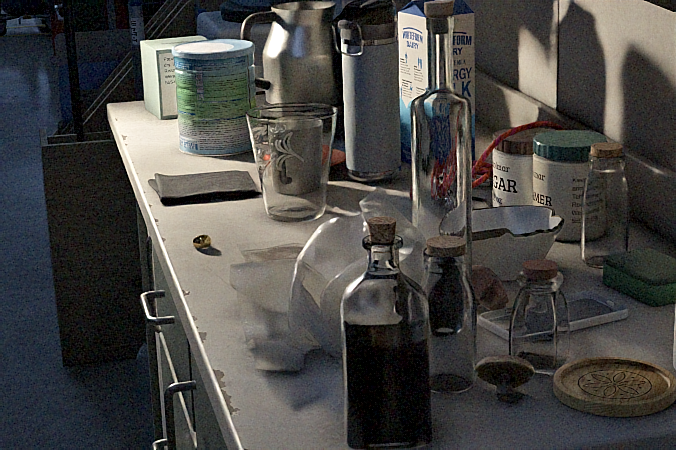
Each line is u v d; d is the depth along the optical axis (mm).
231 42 2205
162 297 1961
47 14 9834
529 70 2135
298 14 2227
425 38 1967
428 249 1232
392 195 1906
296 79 2242
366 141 1941
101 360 3772
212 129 2142
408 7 2004
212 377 1315
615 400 1214
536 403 1232
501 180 1792
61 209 3629
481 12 2329
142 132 2335
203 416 1605
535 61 2106
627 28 1777
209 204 1893
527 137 1782
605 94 1865
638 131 1775
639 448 1166
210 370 1331
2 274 4531
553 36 2025
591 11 1884
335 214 1826
